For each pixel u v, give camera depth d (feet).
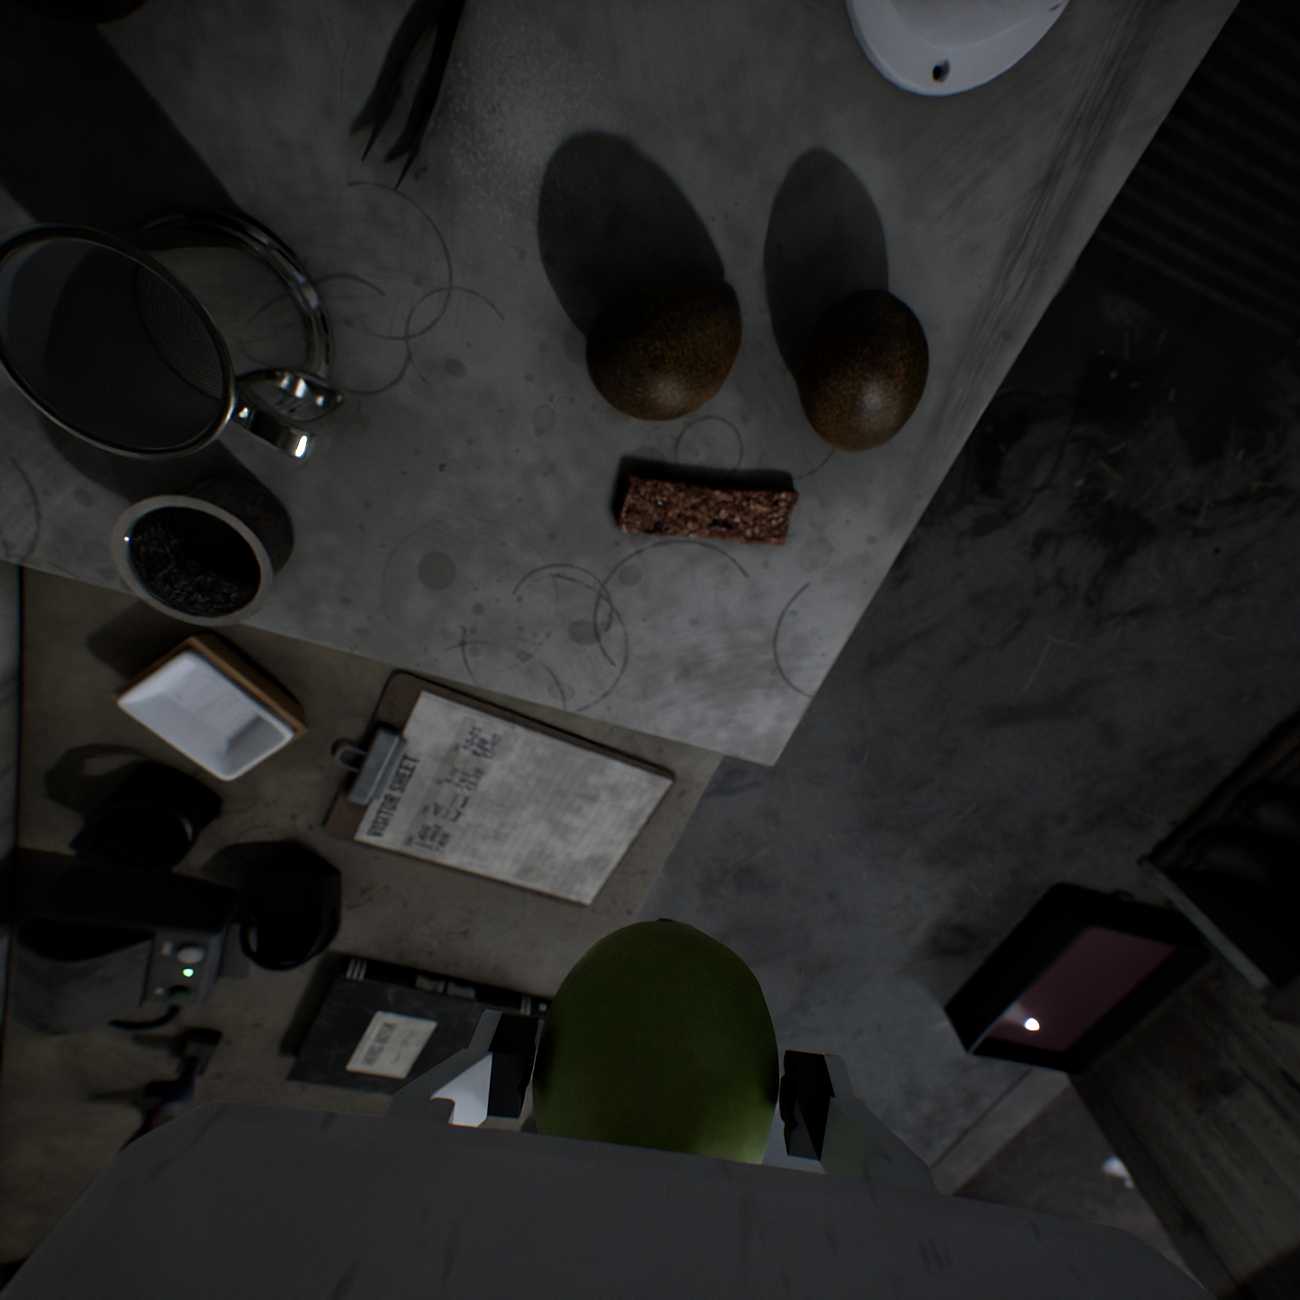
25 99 1.186
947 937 7.248
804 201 1.350
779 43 1.238
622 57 1.223
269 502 1.477
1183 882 6.721
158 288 1.297
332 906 2.592
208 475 1.460
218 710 2.201
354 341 1.381
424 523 1.568
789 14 1.223
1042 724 5.972
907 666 5.526
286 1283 0.387
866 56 1.261
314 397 1.313
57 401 1.044
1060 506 4.994
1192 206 4.160
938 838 6.520
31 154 1.216
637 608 1.728
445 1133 0.479
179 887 2.595
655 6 1.199
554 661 1.775
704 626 1.773
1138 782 6.430
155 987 2.584
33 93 1.184
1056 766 6.229
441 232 1.311
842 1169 0.574
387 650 1.710
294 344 1.256
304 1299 0.381
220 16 1.157
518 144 1.262
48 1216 3.496
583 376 1.455
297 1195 0.430
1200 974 7.269
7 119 1.196
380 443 1.476
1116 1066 7.760
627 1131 0.559
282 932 2.629
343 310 1.354
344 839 2.597
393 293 1.349
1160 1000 7.298
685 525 1.594
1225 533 5.253
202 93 1.196
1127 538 5.181
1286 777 6.401
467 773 2.506
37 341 1.052
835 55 1.255
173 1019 2.971
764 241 1.374
